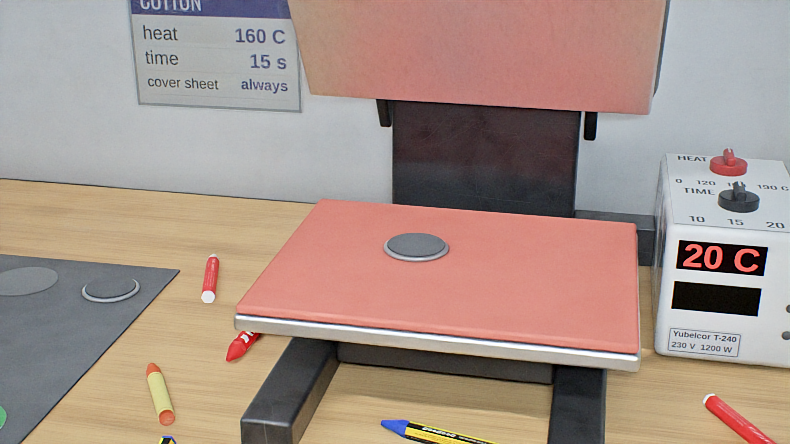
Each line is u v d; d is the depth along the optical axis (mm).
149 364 864
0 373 862
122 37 1220
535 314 756
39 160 1304
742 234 833
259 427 740
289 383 786
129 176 1286
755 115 1104
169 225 1179
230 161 1250
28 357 887
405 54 862
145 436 782
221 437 782
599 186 1168
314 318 758
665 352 884
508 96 881
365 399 833
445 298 780
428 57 860
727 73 1094
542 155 977
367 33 850
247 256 1099
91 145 1281
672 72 1105
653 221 1011
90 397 833
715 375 873
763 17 1066
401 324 745
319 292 788
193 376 865
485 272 825
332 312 757
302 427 765
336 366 855
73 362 880
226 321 959
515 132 974
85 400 829
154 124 1253
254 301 773
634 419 809
